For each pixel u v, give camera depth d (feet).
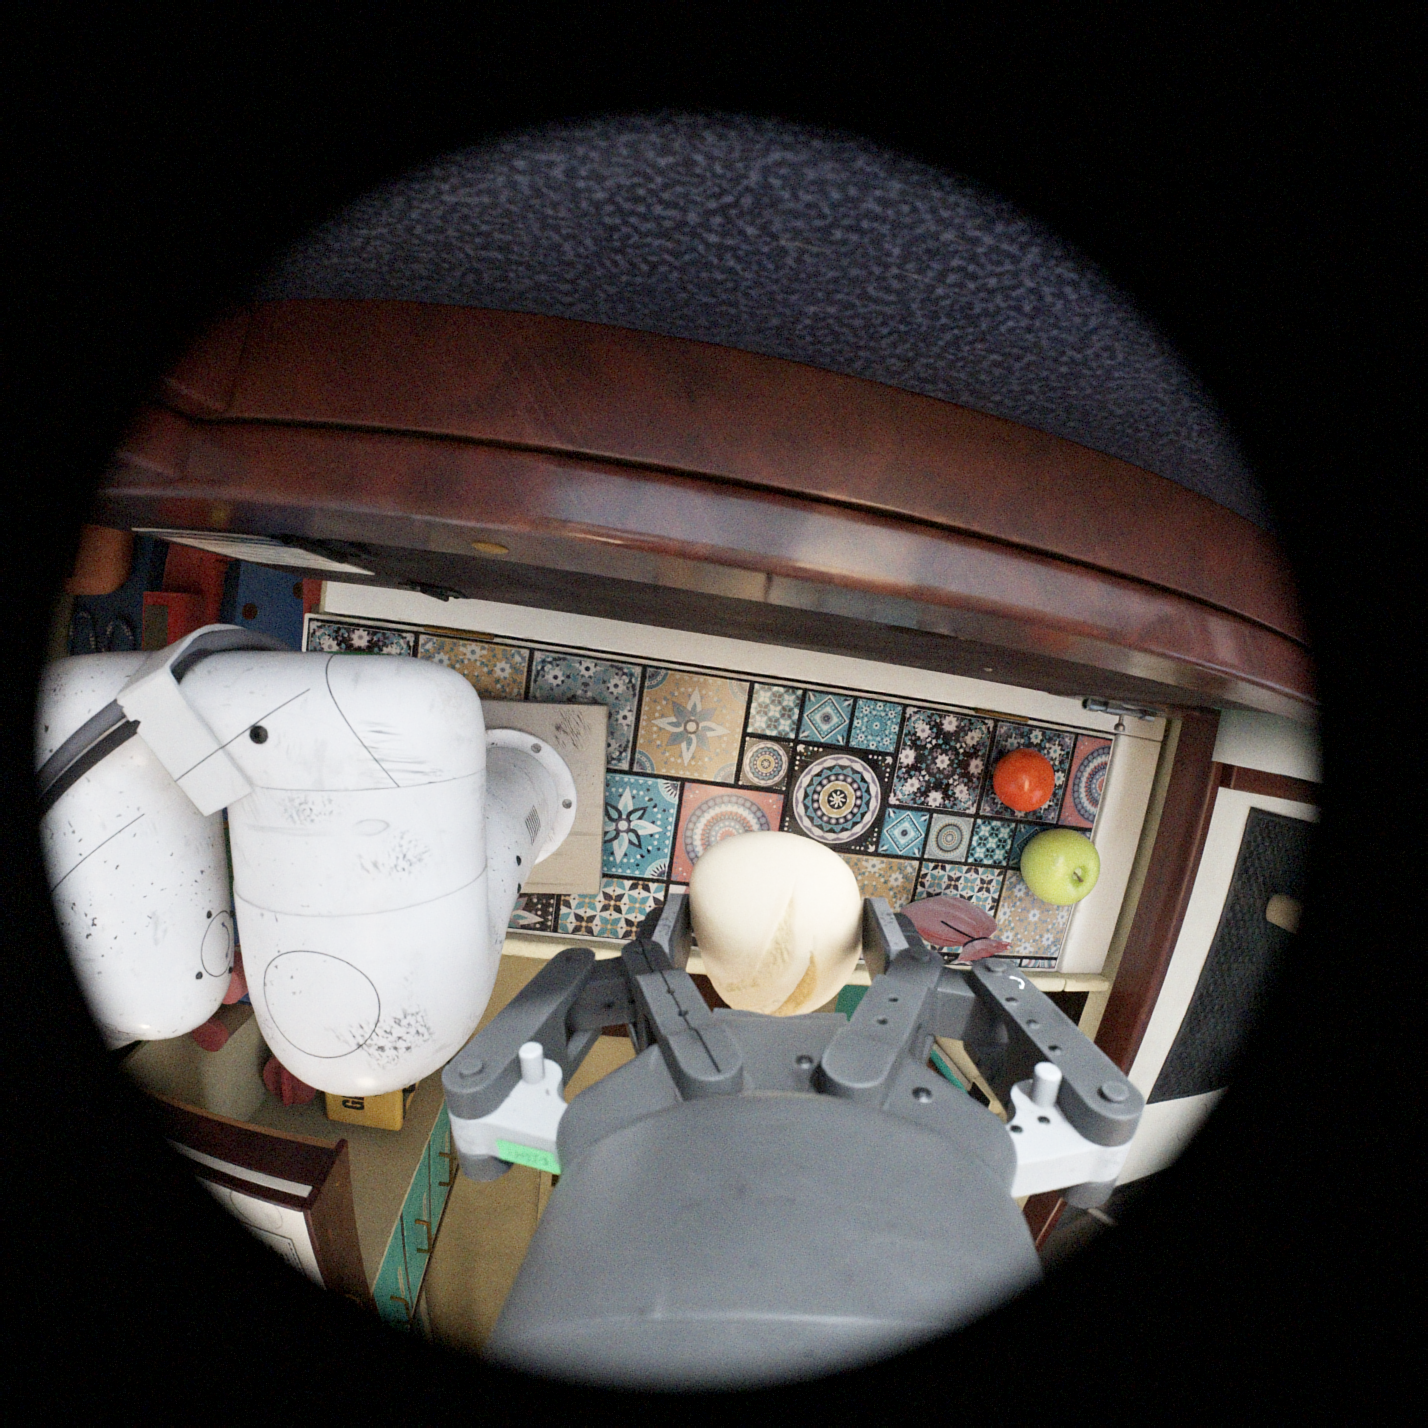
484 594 1.328
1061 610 0.544
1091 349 0.363
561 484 0.485
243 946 0.600
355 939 0.577
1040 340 0.372
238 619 2.552
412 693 0.605
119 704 0.465
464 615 1.565
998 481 0.513
